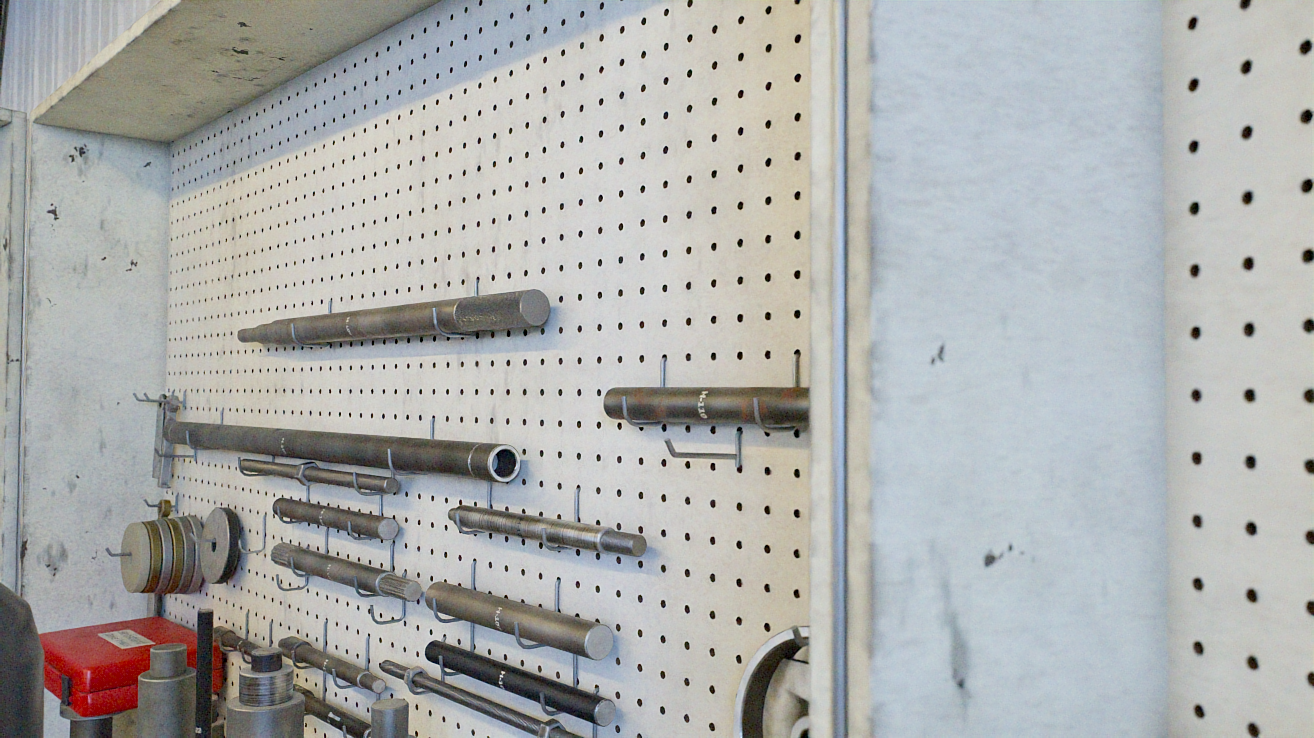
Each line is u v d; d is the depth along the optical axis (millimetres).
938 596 409
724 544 728
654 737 777
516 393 920
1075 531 432
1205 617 428
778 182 699
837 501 417
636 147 808
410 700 1044
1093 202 439
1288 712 392
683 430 761
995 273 422
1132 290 445
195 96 1371
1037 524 425
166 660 1211
